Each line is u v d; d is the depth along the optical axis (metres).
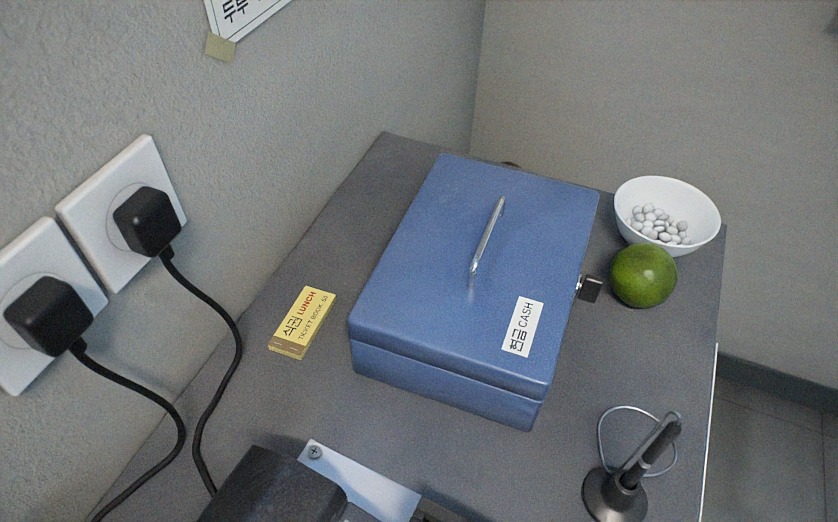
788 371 1.563
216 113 0.485
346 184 0.767
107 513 0.486
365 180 0.773
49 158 0.352
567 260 0.558
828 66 0.999
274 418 0.549
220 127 0.496
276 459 0.427
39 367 0.383
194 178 0.485
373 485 0.506
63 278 0.378
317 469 0.515
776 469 1.503
